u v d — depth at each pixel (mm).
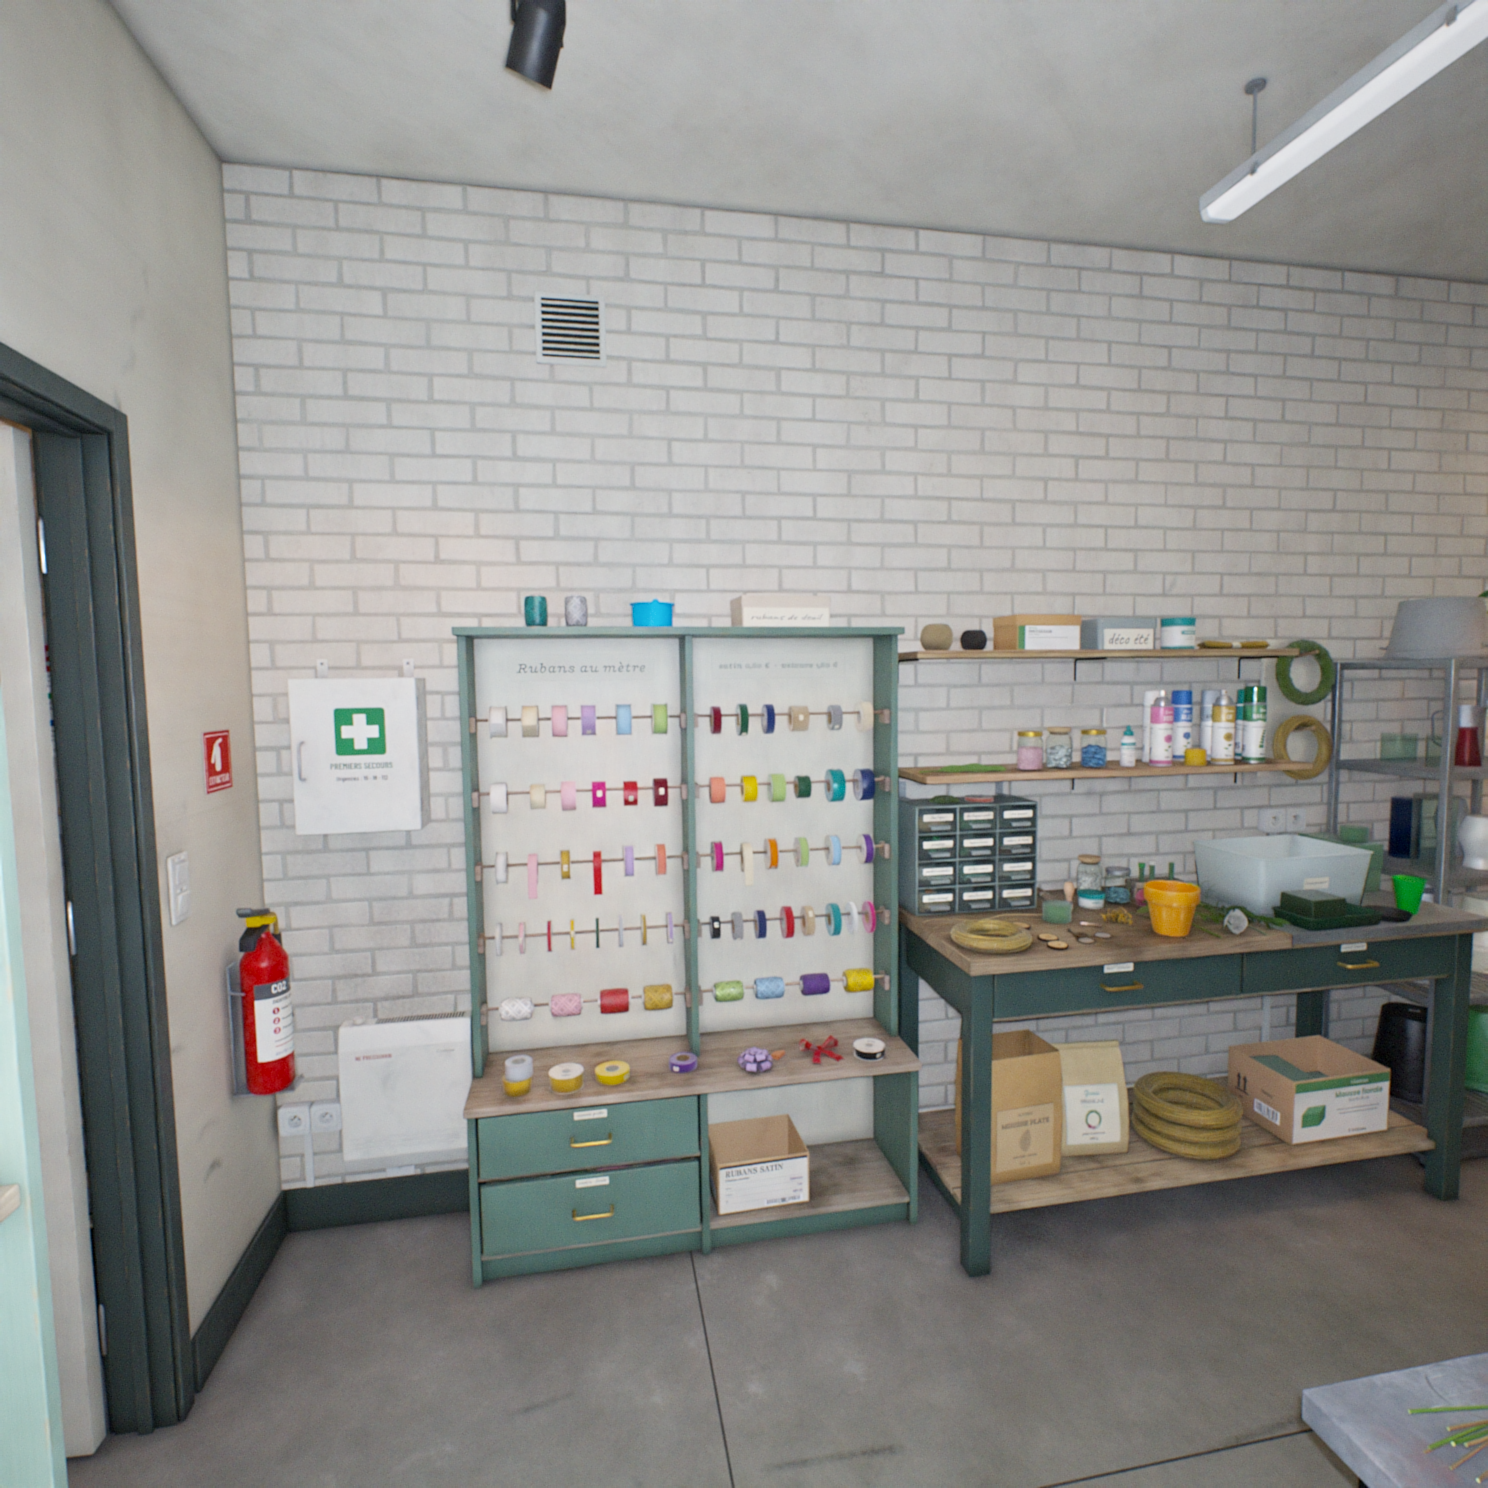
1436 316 2949
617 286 2411
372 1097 2350
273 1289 2190
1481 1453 1011
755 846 2578
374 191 2273
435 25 1753
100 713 1654
